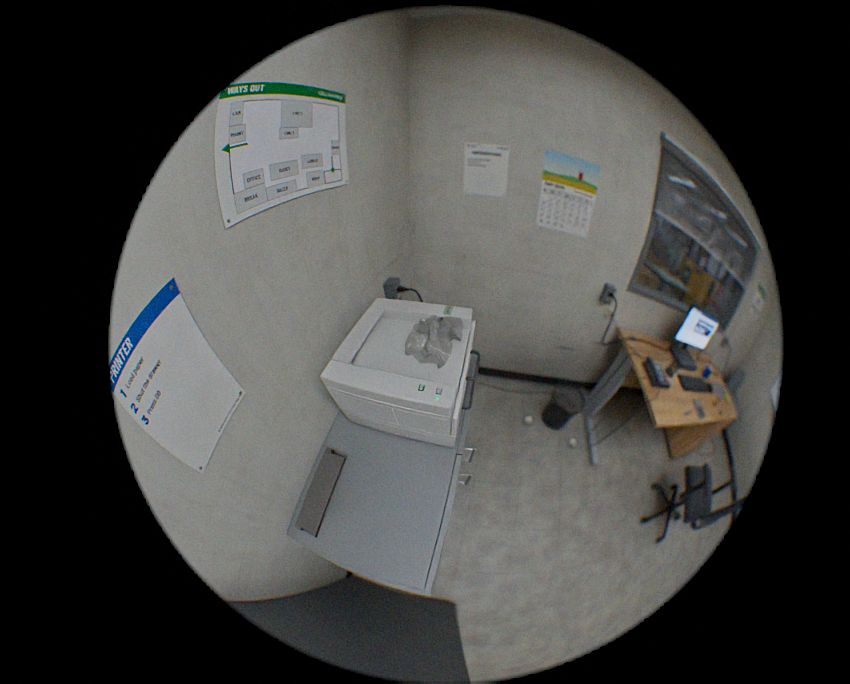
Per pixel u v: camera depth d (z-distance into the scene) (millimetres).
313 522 367
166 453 88
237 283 265
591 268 1020
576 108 436
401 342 648
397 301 730
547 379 1714
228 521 177
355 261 669
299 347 481
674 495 713
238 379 294
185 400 158
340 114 312
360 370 511
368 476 538
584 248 958
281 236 344
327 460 516
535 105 501
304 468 500
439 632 279
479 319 1458
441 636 249
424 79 474
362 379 492
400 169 780
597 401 1366
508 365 1700
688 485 519
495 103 544
